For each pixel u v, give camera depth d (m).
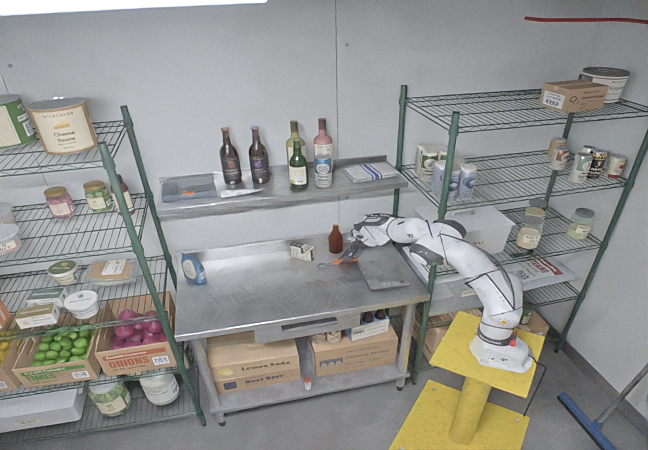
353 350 2.135
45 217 1.839
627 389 1.852
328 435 2.075
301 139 1.810
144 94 1.664
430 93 1.933
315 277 1.986
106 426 1.981
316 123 1.890
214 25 1.588
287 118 1.848
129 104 1.671
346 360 2.169
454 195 1.706
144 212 1.700
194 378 2.401
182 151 1.822
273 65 1.716
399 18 1.725
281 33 1.657
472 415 1.859
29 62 1.512
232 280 1.974
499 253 2.190
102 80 1.602
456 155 2.146
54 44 1.500
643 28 1.730
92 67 1.570
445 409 2.180
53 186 1.775
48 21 1.458
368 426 2.115
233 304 1.825
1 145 1.388
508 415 2.135
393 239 1.681
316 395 2.290
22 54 1.493
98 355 1.742
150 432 2.095
